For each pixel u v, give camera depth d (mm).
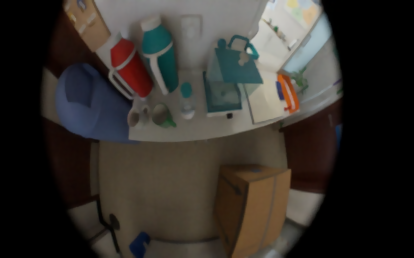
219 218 495
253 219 237
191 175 856
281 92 478
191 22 256
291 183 500
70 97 136
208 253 298
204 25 296
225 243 251
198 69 517
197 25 268
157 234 503
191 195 764
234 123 400
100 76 364
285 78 539
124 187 705
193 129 389
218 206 607
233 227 287
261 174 436
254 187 326
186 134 380
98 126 335
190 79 488
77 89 190
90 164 567
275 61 653
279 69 521
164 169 868
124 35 258
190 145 985
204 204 719
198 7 233
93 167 610
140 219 561
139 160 878
